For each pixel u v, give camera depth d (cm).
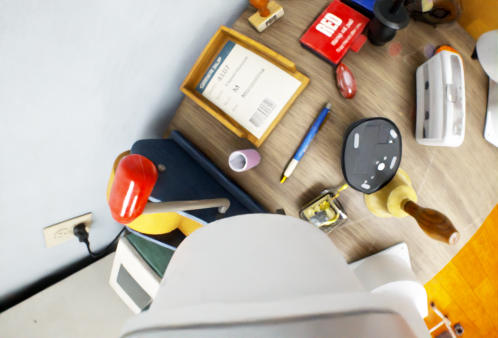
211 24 25.7
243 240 5.5
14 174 12.3
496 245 66.9
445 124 13.8
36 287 21.8
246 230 6.0
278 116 26.1
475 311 73.2
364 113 23.3
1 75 6.4
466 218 19.1
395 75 20.7
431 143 17.2
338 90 23.9
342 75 21.5
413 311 14.2
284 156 28.0
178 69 28.2
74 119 17.7
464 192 18.9
